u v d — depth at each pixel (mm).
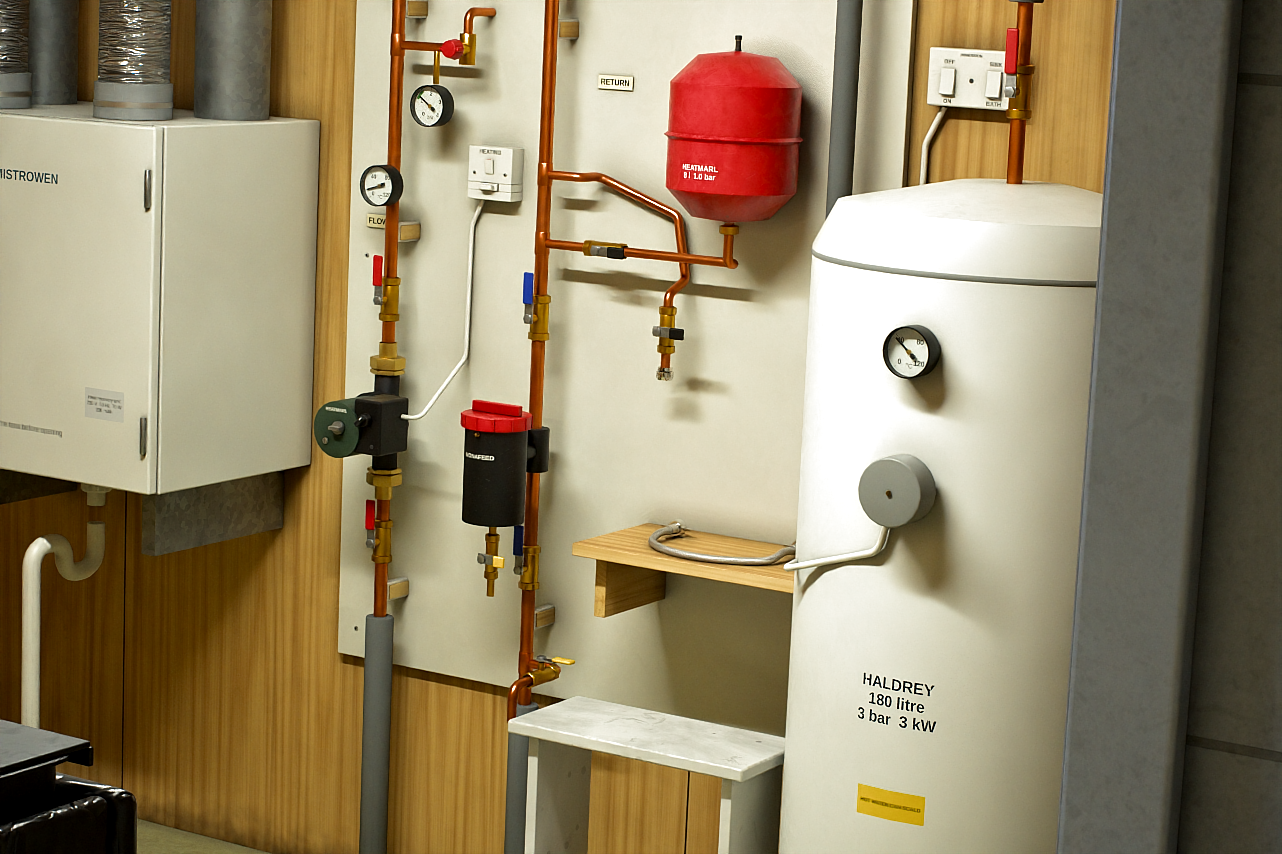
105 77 4620
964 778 3712
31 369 4690
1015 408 3629
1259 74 925
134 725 5234
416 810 4904
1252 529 944
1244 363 939
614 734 4117
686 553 4288
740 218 4245
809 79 4317
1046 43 4124
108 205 4559
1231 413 943
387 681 4793
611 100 4509
